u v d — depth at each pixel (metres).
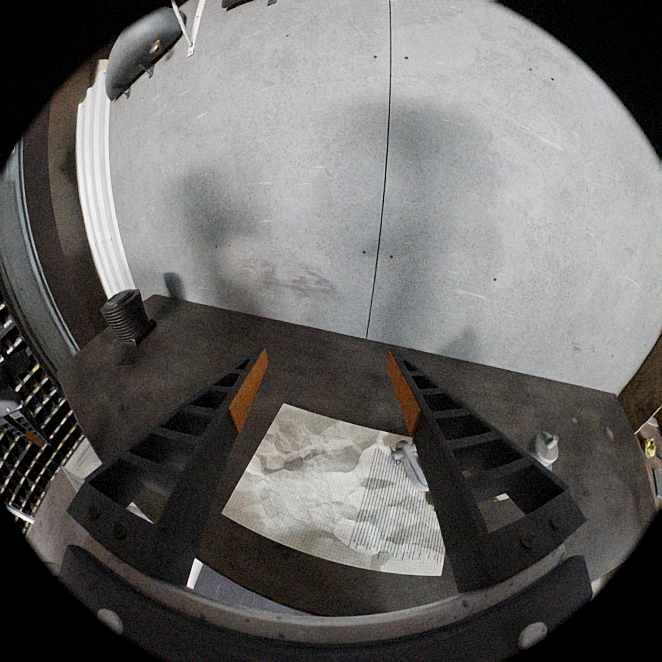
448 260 0.405
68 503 0.106
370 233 0.427
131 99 0.245
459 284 0.424
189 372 0.457
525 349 0.442
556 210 0.244
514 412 0.379
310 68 0.224
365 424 0.382
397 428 0.374
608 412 0.301
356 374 0.483
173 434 0.050
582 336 0.345
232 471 0.292
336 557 0.195
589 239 0.230
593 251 0.236
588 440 0.263
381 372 0.489
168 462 0.054
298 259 0.513
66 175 0.508
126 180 0.479
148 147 0.386
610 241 0.195
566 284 0.312
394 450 0.337
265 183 0.417
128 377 0.415
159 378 0.430
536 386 0.434
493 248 0.353
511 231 0.317
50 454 0.506
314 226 0.453
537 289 0.354
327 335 0.593
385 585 0.157
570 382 0.426
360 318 0.557
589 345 0.344
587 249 0.244
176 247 0.605
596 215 0.191
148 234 0.609
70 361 0.411
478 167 0.274
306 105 0.286
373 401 0.425
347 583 0.163
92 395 0.341
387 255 0.444
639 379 0.242
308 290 0.556
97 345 0.496
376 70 0.206
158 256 0.659
